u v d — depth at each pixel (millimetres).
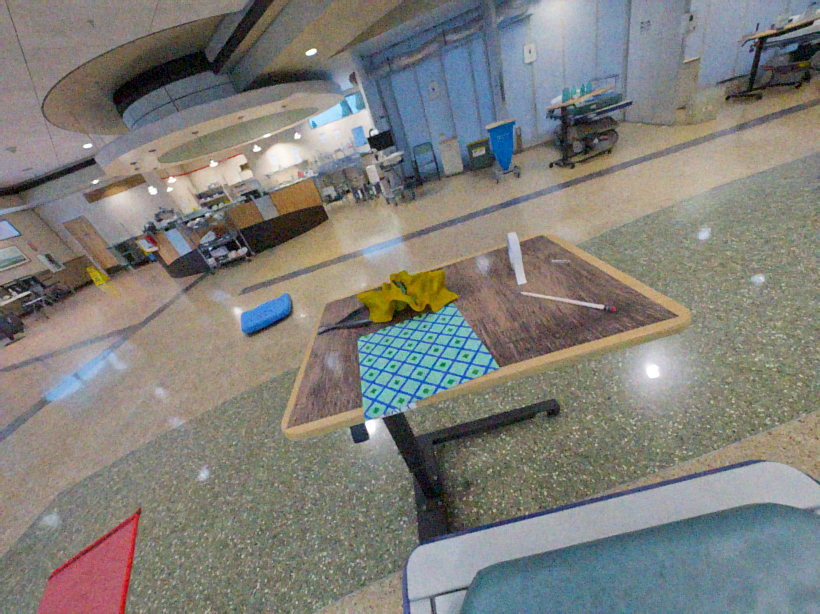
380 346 671
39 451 2376
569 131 5350
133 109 5748
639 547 433
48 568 1458
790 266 1639
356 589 1023
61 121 5674
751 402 1138
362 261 3864
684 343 1438
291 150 9770
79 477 1961
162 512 1531
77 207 10079
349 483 1355
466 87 6430
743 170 2770
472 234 3487
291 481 1455
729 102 4999
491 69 5935
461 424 1348
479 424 1321
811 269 1579
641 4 5072
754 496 533
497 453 1267
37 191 8973
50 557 1507
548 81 6147
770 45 5060
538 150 6493
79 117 5784
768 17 5181
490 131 4754
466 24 5552
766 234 1921
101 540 1496
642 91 5463
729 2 5162
